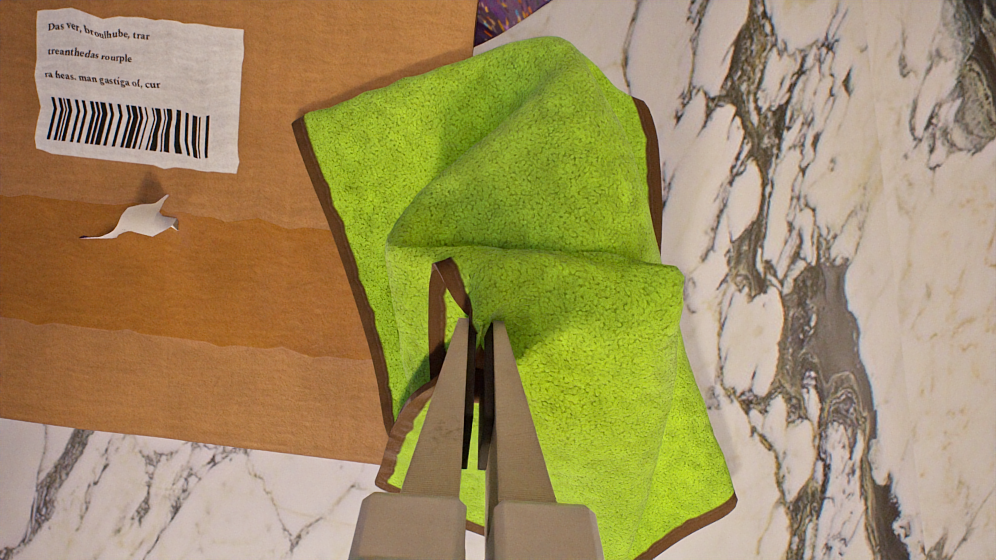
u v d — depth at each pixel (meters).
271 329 0.182
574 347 0.120
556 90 0.138
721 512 0.180
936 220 0.172
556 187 0.131
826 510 0.187
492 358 0.111
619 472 0.145
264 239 0.178
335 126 0.167
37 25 0.172
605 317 0.115
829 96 0.169
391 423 0.182
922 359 0.178
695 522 0.183
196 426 0.188
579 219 0.129
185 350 0.185
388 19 0.167
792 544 0.189
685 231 0.176
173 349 0.185
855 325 0.178
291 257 0.179
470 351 0.113
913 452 0.182
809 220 0.174
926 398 0.180
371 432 0.186
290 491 0.195
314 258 0.179
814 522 0.187
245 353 0.184
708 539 0.190
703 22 0.168
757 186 0.173
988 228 0.172
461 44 0.167
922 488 0.184
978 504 0.184
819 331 0.179
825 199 0.173
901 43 0.166
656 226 0.174
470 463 0.165
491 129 0.168
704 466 0.176
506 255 0.120
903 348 0.178
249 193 0.176
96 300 0.183
